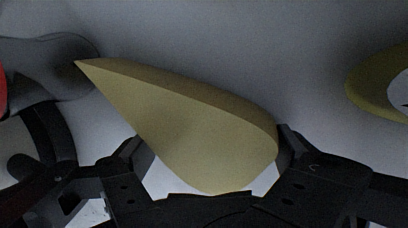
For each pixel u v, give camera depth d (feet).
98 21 0.585
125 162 0.372
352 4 0.278
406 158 0.292
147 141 0.412
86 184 0.350
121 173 0.314
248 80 0.406
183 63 0.487
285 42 0.330
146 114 0.402
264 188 0.406
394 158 0.296
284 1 0.312
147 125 0.406
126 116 0.427
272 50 0.354
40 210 0.276
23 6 0.732
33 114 0.717
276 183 0.175
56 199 0.306
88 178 0.346
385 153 0.297
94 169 0.368
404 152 0.291
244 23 0.378
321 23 0.293
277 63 0.353
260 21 0.352
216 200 0.212
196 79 0.478
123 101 0.423
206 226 0.175
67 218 0.323
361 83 0.268
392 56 0.256
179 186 0.554
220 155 0.335
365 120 0.295
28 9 0.721
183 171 0.381
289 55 0.331
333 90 0.302
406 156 0.292
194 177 0.370
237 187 0.320
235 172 0.321
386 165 0.301
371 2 0.273
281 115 0.367
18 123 0.671
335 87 0.300
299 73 0.326
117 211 0.214
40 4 0.686
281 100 0.363
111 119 0.634
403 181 0.196
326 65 0.300
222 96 0.391
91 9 0.587
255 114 0.338
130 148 0.392
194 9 0.437
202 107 0.341
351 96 0.288
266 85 0.381
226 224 0.168
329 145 0.320
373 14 0.273
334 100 0.304
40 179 0.332
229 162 0.327
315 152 0.222
